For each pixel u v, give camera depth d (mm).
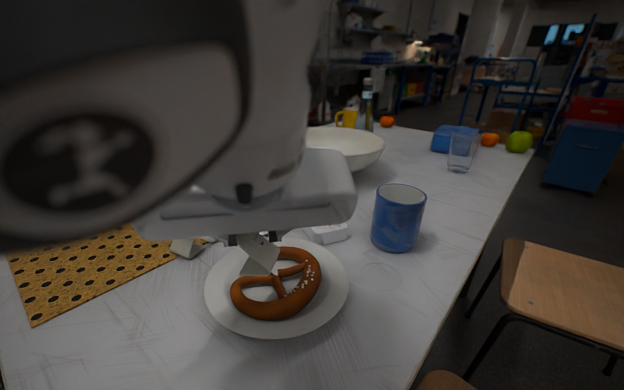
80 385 285
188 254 453
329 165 243
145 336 336
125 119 68
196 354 317
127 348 322
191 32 66
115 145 70
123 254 466
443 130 1019
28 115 53
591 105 2508
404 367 308
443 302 390
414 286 417
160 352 318
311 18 114
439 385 568
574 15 14017
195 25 67
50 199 67
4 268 436
